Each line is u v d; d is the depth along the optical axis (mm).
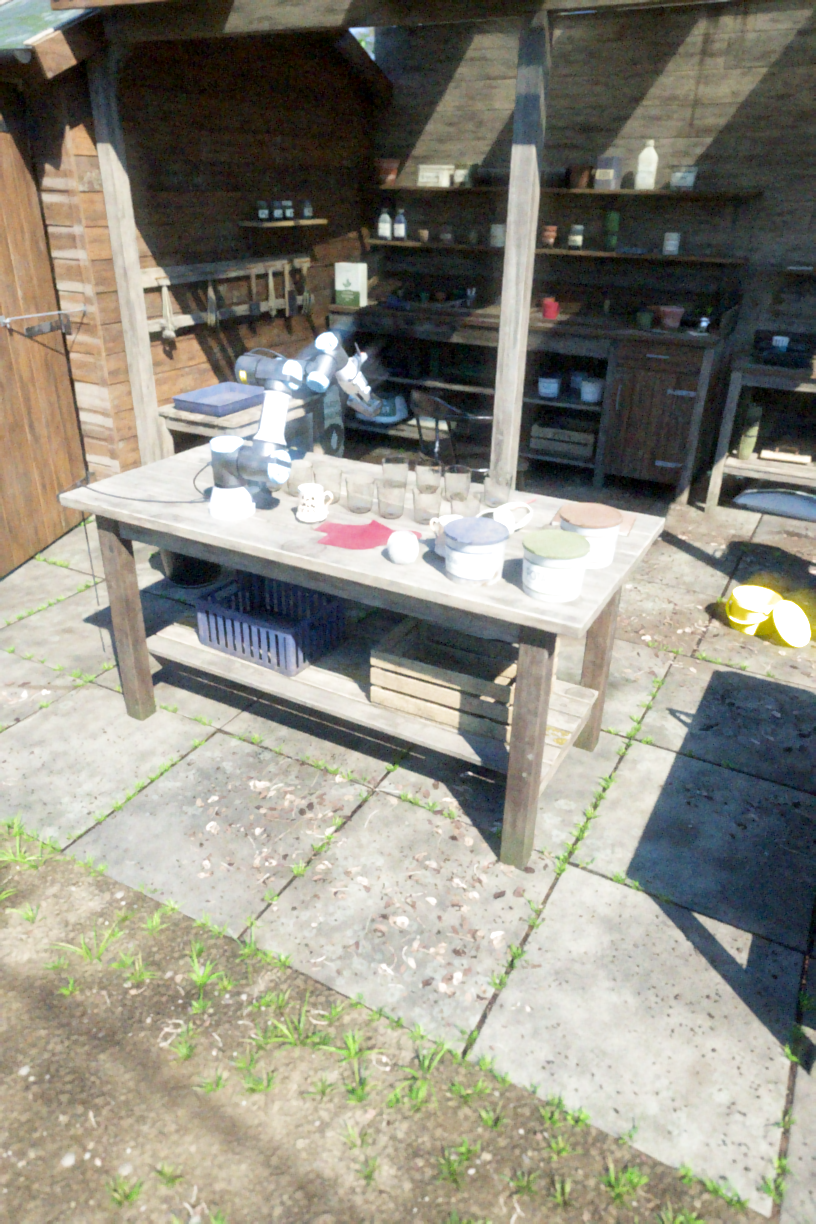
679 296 4892
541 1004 1859
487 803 2452
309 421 5036
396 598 2084
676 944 2012
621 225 4923
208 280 4460
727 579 3880
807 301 4625
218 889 2140
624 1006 1860
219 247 4470
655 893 2156
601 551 2029
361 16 2914
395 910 2088
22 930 2025
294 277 5083
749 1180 1549
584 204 4976
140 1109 1642
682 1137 1613
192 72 4053
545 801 2465
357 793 2482
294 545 2154
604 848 2295
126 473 2649
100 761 2599
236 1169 1550
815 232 4485
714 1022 1831
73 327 3988
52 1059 1732
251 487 2386
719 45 4373
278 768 2581
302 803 2438
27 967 1932
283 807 2416
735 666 3181
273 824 2357
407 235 5579
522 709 2002
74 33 3318
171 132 4024
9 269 3589
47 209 3772
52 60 3263
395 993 1877
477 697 2500
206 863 2219
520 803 2123
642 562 4040
